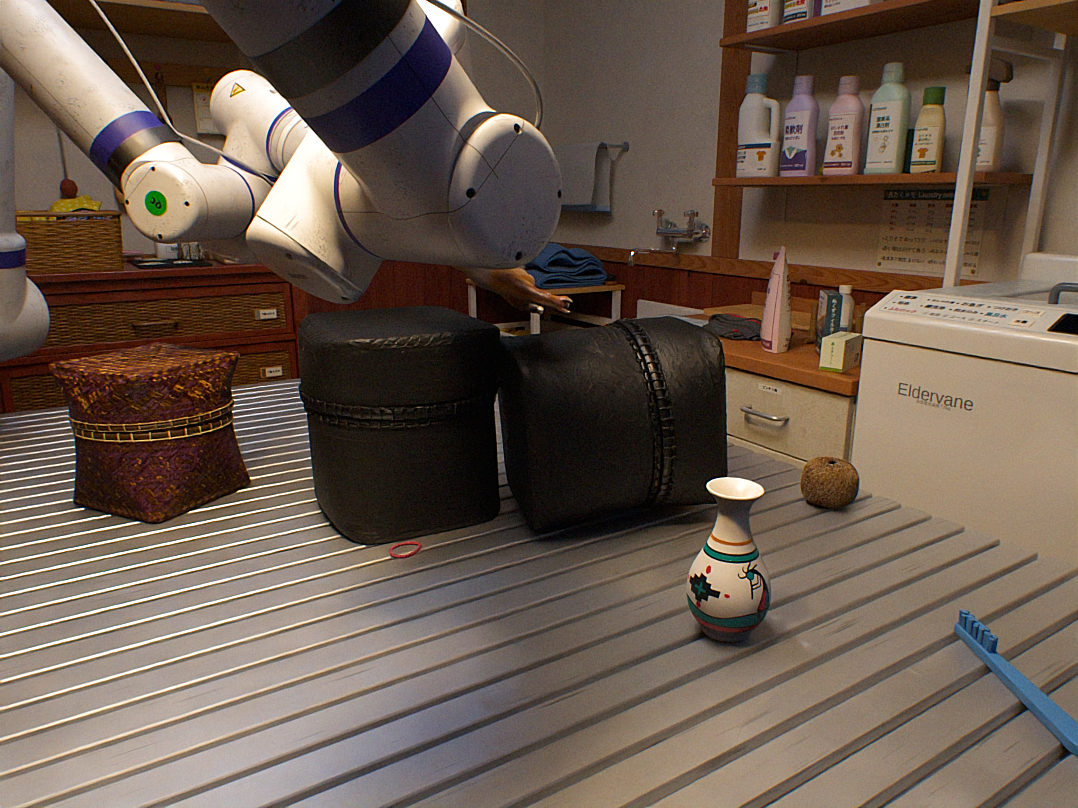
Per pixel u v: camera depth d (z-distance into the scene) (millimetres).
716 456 968
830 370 1472
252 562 910
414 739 614
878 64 1881
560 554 934
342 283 594
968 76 1707
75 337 2007
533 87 577
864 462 1298
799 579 874
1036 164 1558
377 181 479
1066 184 1575
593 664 714
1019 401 1072
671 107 2500
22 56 930
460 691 678
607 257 2867
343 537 987
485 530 1000
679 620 789
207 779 571
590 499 952
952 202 1775
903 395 1220
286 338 2291
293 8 395
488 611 805
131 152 942
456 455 971
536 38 3022
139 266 2088
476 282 925
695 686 682
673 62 2464
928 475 1203
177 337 2136
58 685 680
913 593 844
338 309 2822
